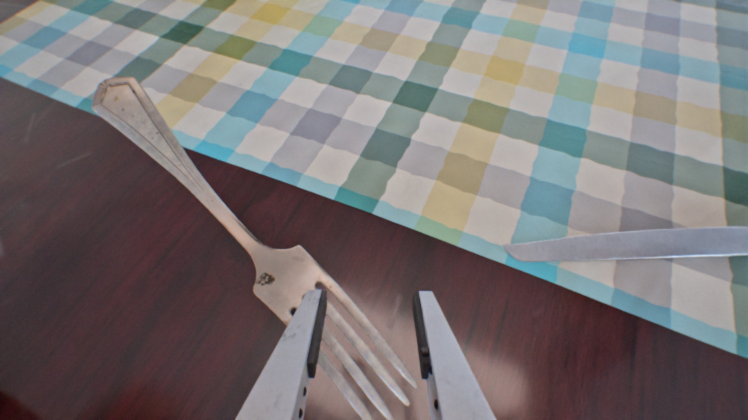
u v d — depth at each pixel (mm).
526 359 254
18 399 250
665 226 305
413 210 319
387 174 342
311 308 122
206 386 251
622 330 262
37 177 354
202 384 251
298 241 308
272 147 365
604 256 287
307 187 337
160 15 498
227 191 338
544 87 400
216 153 363
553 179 334
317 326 117
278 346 106
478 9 483
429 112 383
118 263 302
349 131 373
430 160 349
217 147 367
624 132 361
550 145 355
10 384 255
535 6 484
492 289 281
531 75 411
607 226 306
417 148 358
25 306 285
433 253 299
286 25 478
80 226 323
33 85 427
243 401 245
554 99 389
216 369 256
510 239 302
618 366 250
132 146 372
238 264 299
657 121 368
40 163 363
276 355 103
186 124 385
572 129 365
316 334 114
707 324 262
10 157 369
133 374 256
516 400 241
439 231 308
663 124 366
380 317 272
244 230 140
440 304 276
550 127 368
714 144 350
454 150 355
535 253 293
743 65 409
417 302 128
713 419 232
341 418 238
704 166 336
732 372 246
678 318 265
